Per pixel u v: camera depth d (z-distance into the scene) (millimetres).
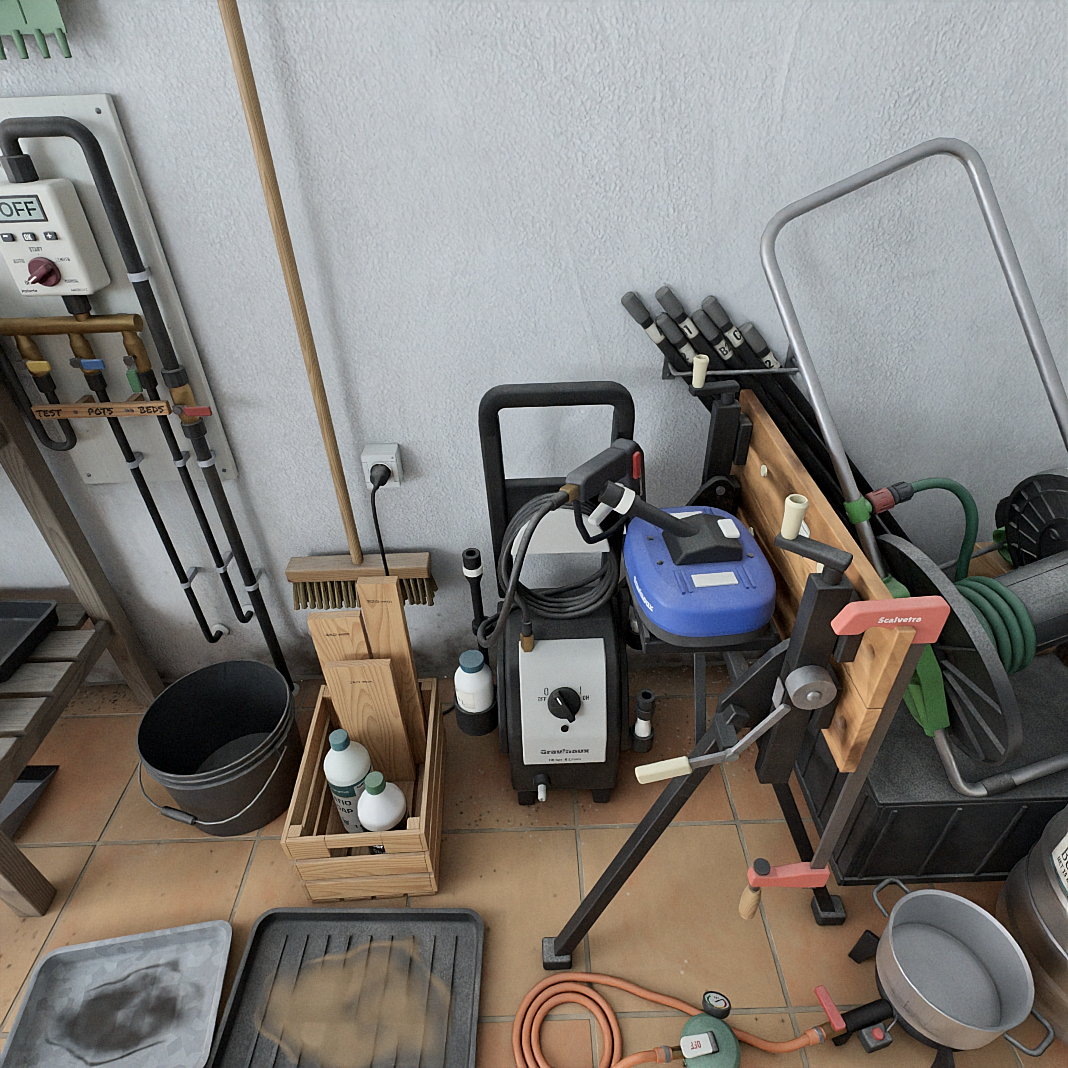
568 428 1291
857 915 1195
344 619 1206
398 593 1171
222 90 964
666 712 1567
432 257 1104
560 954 1123
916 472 1369
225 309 1149
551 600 1271
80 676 1371
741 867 1270
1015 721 886
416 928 1195
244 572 1409
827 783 1282
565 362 1212
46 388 1159
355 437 1296
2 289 1099
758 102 983
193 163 1017
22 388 1170
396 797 1163
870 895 1222
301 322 1091
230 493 1369
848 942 1160
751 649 969
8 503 1373
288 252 1029
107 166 972
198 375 1193
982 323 1183
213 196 1045
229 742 1527
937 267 1127
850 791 896
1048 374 981
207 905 1242
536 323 1171
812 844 1302
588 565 1499
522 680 1195
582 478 950
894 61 956
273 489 1363
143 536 1428
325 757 1355
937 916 1064
